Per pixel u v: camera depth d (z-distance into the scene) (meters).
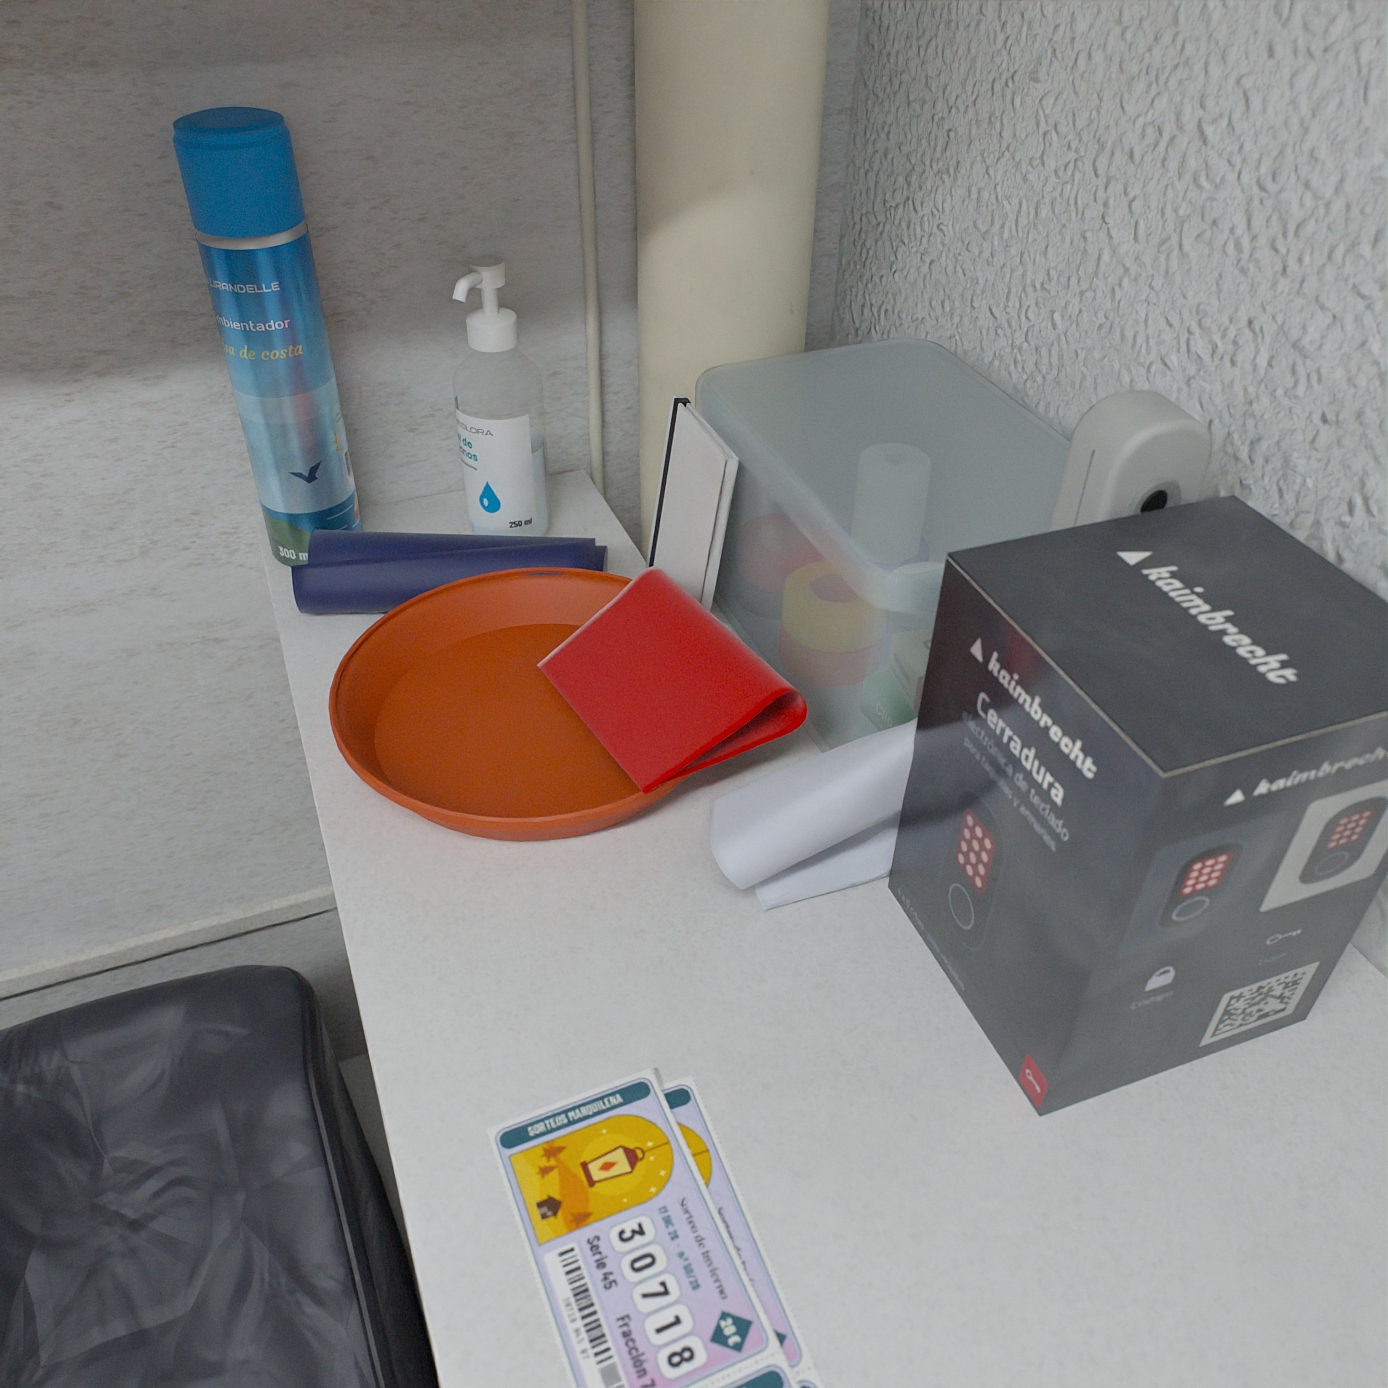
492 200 0.693
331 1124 0.789
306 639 0.664
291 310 0.622
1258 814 0.366
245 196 0.580
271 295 0.612
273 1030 0.815
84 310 0.647
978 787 0.434
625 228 0.732
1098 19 0.530
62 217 0.617
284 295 0.615
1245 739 0.344
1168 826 0.352
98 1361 0.731
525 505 0.720
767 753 0.597
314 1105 0.788
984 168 0.629
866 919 0.516
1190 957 0.409
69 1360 0.728
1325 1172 0.429
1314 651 0.378
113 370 0.671
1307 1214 0.416
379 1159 1.024
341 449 0.687
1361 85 0.420
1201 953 0.410
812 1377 0.372
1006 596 0.399
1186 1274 0.399
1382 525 0.451
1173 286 0.523
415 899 0.520
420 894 0.522
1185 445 0.442
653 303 0.673
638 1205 0.413
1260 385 0.491
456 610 0.656
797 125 0.608
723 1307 0.387
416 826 0.554
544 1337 0.380
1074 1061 0.425
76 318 0.648
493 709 0.614
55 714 0.784
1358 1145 0.437
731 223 0.626
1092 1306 0.391
